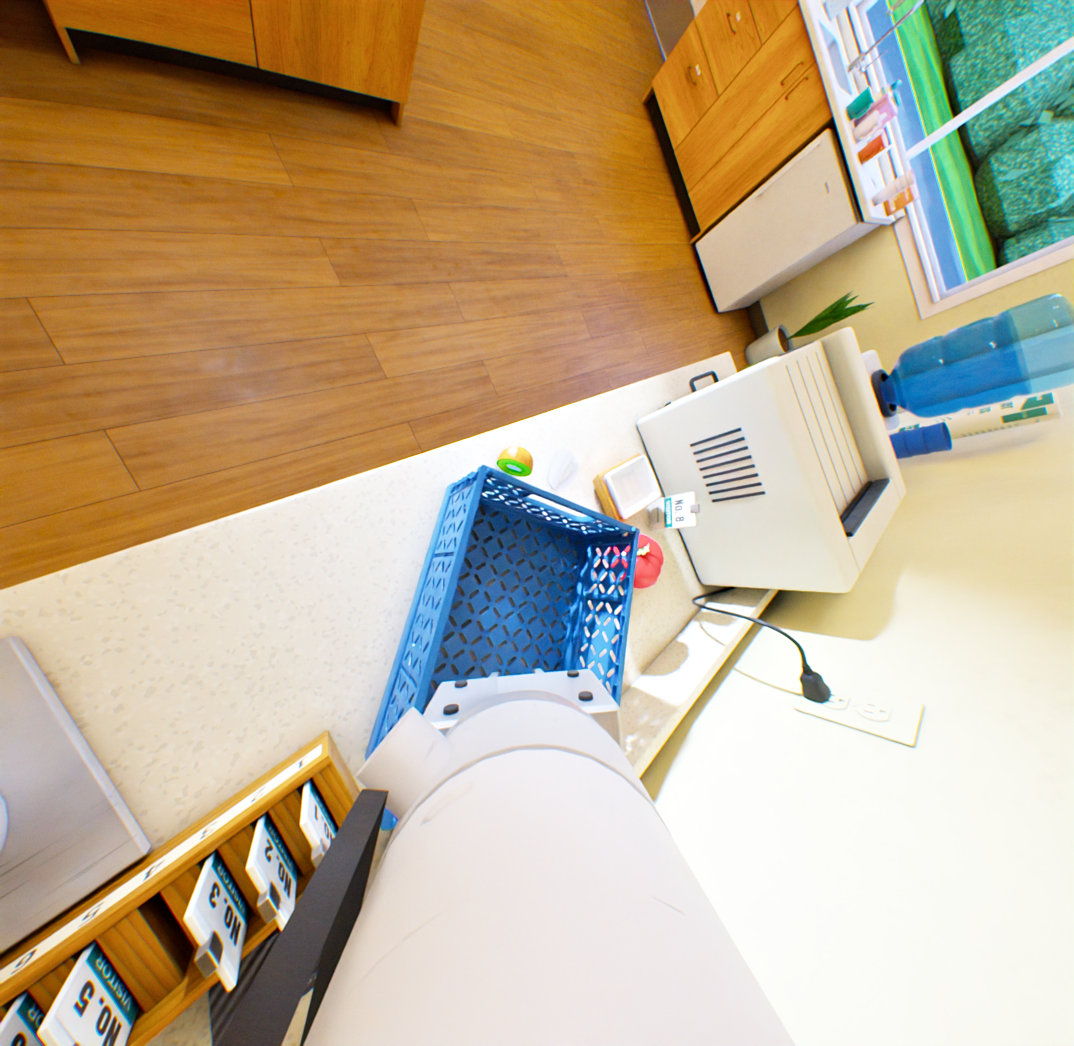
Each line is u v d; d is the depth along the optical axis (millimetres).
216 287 1115
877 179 2147
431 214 1551
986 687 430
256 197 1208
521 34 2010
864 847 343
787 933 313
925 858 321
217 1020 298
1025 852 302
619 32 2546
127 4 949
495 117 1825
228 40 1090
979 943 270
